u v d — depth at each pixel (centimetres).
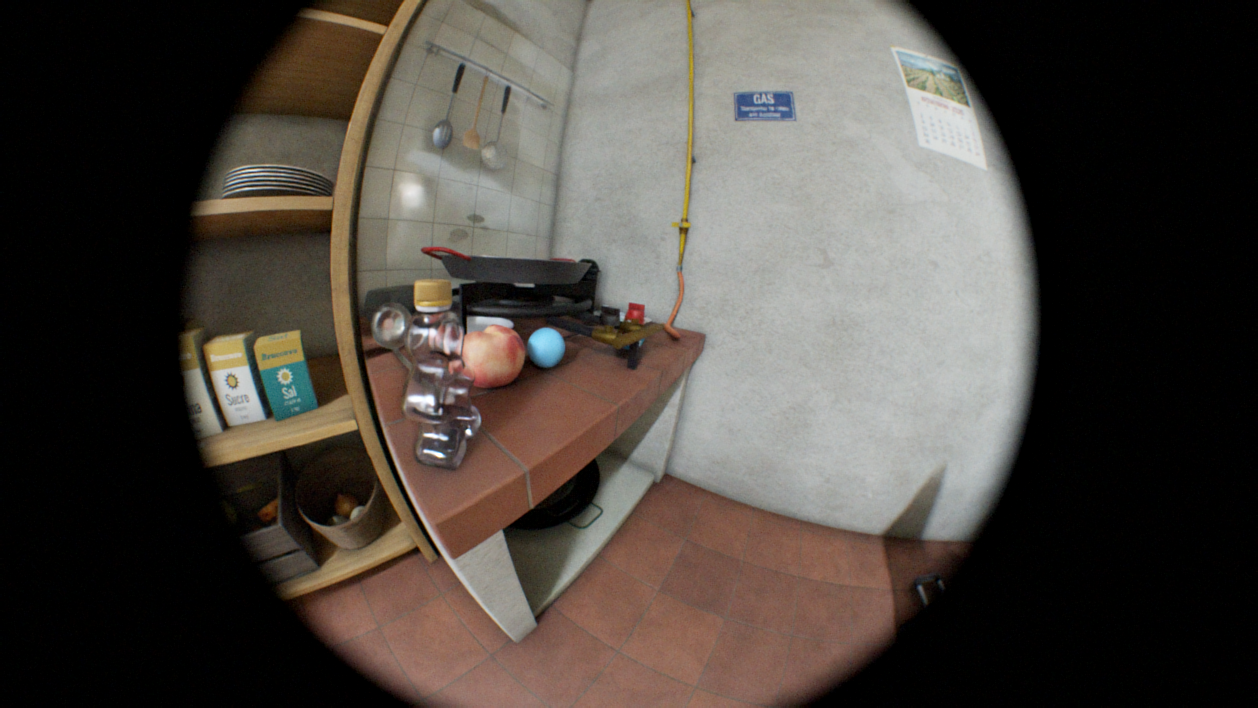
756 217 62.3
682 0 54.8
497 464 18.1
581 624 31.7
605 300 96.1
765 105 52.9
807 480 57.2
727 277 69.6
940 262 30.1
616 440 91.4
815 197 51.3
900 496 35.1
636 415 36.6
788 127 51.0
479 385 28.1
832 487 51.7
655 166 77.7
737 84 55.9
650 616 34.3
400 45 33.2
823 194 49.8
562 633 28.8
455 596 31.2
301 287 34.9
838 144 43.5
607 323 37.4
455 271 43.8
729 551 51.6
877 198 40.1
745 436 69.9
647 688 15.7
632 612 35.5
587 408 29.0
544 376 36.2
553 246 109.3
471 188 72.7
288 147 21.4
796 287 58.3
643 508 70.8
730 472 73.2
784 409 62.4
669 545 56.1
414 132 50.4
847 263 48.8
